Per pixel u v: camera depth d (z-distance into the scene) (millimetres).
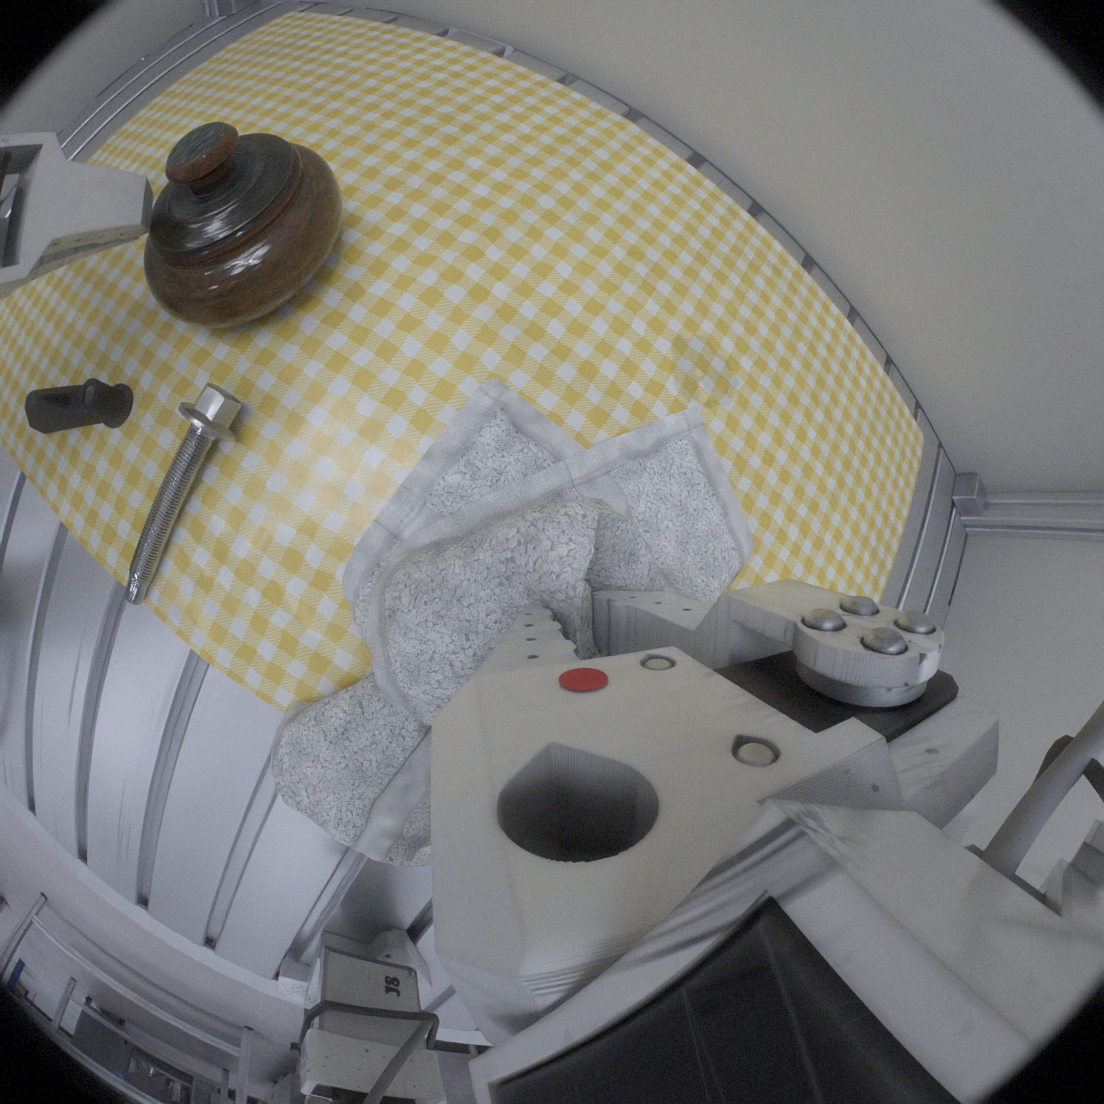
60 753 106
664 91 156
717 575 180
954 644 264
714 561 182
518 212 163
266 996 817
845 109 107
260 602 144
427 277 153
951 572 284
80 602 116
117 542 122
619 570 138
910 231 149
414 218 152
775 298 208
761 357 204
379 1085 51
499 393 162
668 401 189
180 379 128
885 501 241
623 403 182
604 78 162
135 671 126
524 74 158
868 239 176
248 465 141
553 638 83
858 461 231
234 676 141
